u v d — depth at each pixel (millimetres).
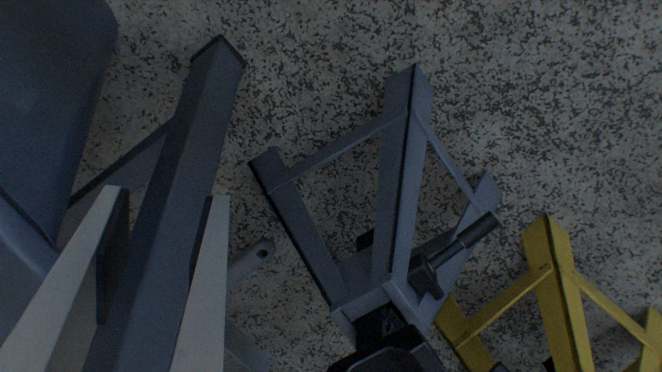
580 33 1063
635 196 1139
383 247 926
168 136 914
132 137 1125
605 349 1223
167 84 1098
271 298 1206
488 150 1120
